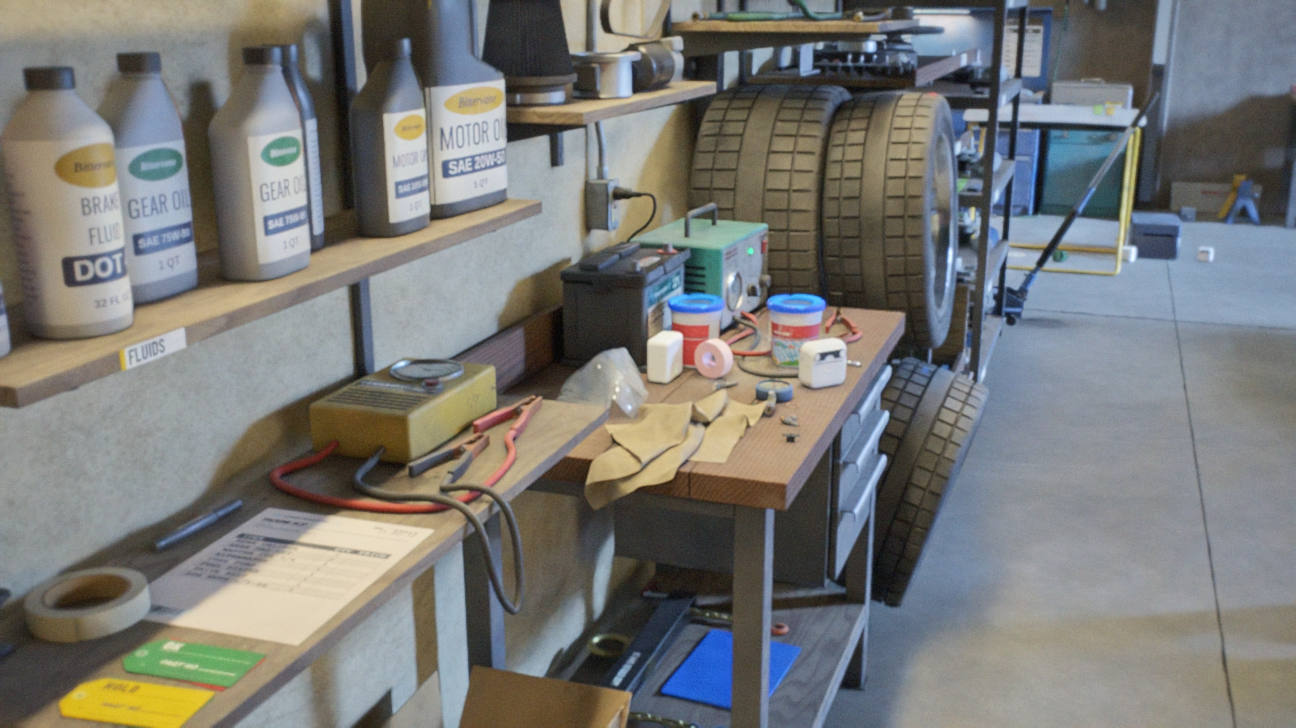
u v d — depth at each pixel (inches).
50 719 42.22
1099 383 213.05
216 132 49.89
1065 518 158.33
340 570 53.02
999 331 236.98
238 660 45.78
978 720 114.38
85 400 54.49
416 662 84.72
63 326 42.65
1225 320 253.93
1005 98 200.13
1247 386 211.35
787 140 117.02
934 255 131.27
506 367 89.83
